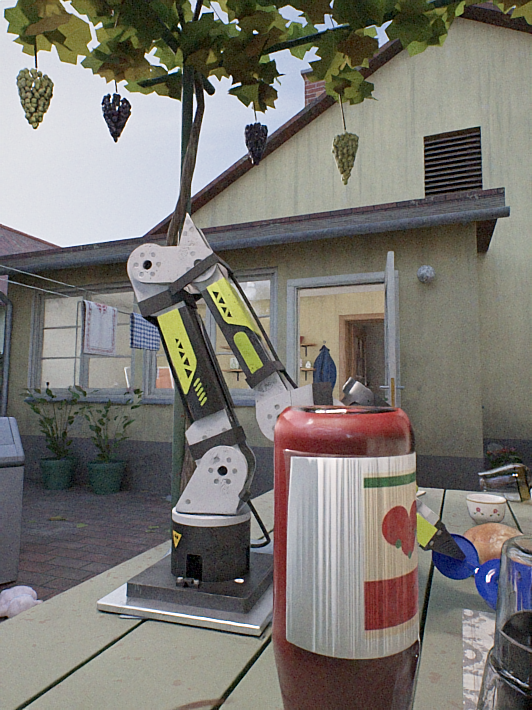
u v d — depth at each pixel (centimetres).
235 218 739.6
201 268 57.5
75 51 148.3
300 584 23.7
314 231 416.6
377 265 435.9
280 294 468.4
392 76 667.7
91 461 499.1
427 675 40.4
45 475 498.2
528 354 575.9
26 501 443.6
